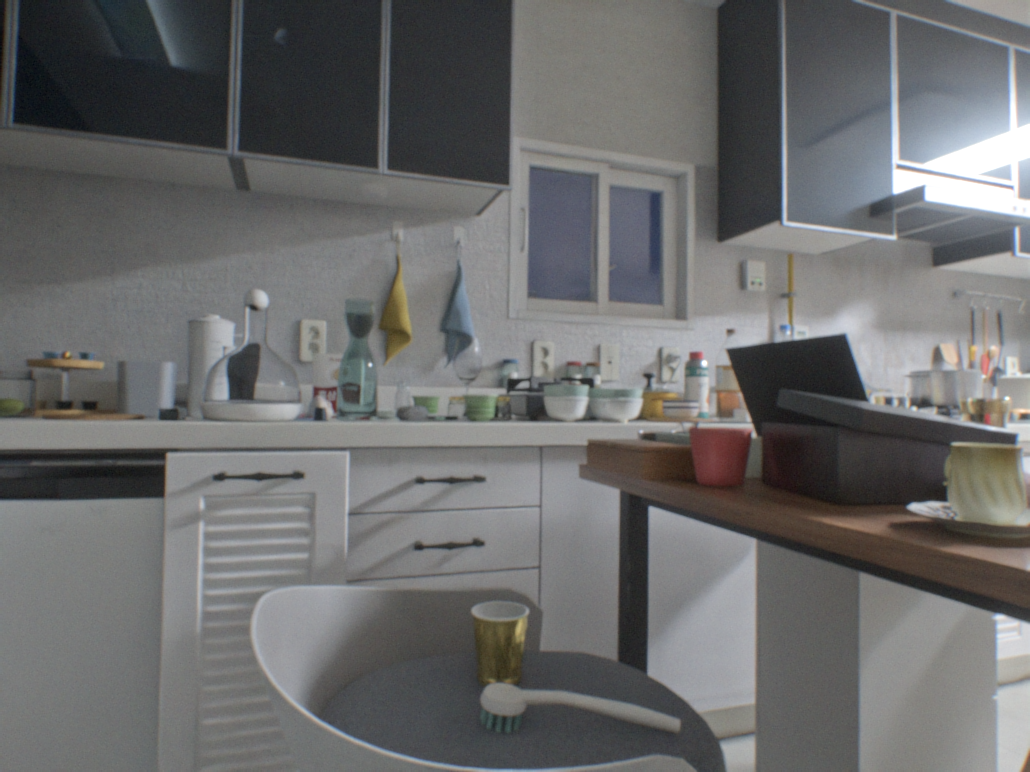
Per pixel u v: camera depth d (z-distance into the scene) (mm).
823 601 1259
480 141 1719
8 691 1122
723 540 1654
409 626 970
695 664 1616
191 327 1630
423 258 2004
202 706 1157
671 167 2302
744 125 2230
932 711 1233
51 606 1128
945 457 896
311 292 1892
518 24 2135
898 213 2269
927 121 2262
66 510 1118
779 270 2450
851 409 885
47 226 1680
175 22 1486
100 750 1181
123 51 1449
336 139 1597
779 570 1373
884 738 1189
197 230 1797
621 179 2308
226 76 1518
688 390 1888
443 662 930
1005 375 2835
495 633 835
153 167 1662
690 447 1193
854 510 842
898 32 2230
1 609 1104
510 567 1465
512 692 746
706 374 1885
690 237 2319
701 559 1631
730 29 2314
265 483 1200
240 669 1179
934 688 1237
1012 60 2418
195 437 1245
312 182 1765
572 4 2202
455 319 1964
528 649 1001
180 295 1778
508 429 1453
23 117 1382
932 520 771
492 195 1858
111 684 1174
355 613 927
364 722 750
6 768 1134
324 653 853
